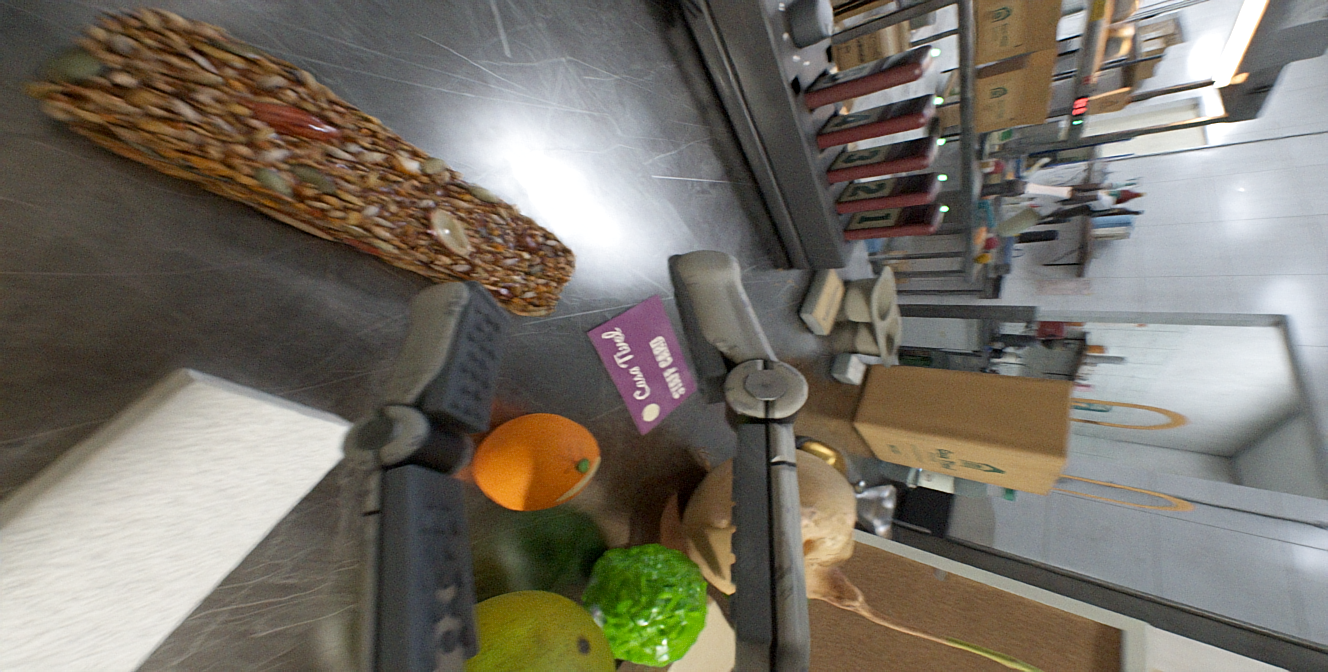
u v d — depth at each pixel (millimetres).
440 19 139
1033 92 1390
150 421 85
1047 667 319
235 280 110
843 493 218
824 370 556
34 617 77
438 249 126
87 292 93
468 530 166
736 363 67
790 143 323
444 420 70
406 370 72
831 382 582
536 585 194
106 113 81
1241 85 1278
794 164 337
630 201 212
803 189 354
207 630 113
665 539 267
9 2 82
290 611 126
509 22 156
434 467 69
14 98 83
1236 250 2653
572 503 205
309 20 115
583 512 212
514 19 157
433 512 61
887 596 389
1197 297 2551
